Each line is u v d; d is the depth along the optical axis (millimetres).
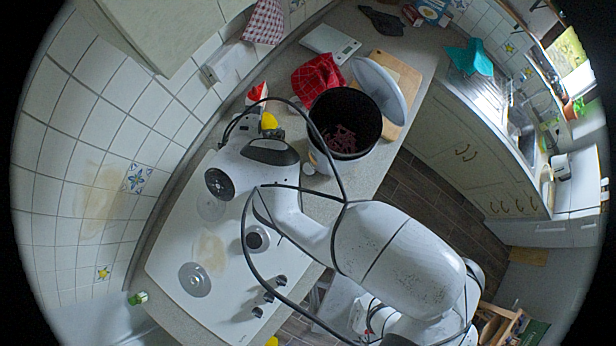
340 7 801
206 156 653
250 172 340
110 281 431
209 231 611
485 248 1476
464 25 746
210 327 548
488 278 1418
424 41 780
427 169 1595
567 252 570
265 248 605
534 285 871
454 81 740
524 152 807
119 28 60
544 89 502
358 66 385
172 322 544
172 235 603
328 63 626
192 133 595
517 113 810
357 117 512
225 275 588
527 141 797
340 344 1331
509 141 700
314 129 271
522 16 311
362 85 432
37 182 101
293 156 368
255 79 711
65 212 207
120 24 55
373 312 588
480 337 902
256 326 559
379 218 221
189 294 569
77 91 159
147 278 572
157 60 102
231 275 589
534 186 671
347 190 648
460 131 930
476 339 175
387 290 185
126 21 57
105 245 385
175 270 582
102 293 382
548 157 705
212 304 567
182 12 91
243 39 466
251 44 568
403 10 784
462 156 1083
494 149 824
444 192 1566
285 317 573
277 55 733
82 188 258
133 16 59
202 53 423
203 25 116
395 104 389
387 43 762
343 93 440
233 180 326
